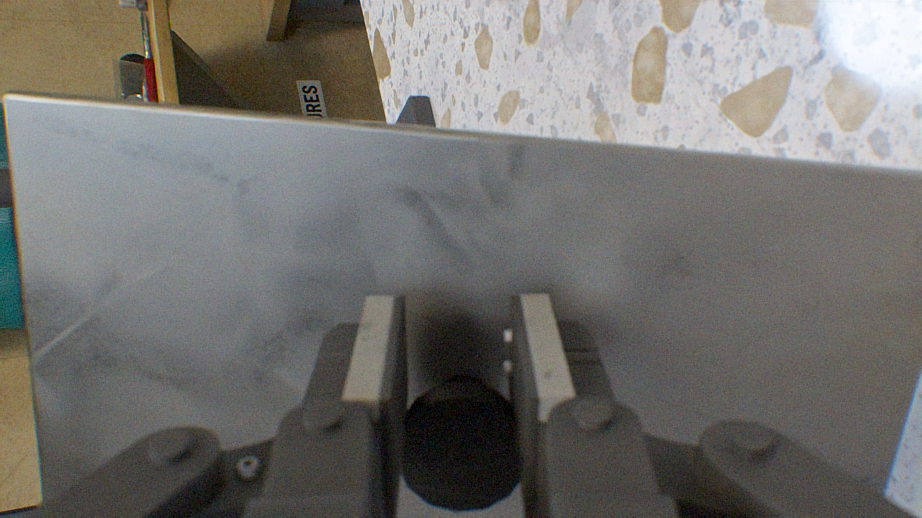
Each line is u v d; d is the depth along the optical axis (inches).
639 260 5.89
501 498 5.67
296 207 5.85
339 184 5.78
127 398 6.41
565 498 3.19
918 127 6.67
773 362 6.11
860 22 7.09
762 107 8.24
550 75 12.11
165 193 5.85
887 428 6.26
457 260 5.94
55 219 5.94
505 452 5.53
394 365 4.69
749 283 5.92
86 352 6.29
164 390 6.38
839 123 7.38
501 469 5.57
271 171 5.77
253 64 50.54
